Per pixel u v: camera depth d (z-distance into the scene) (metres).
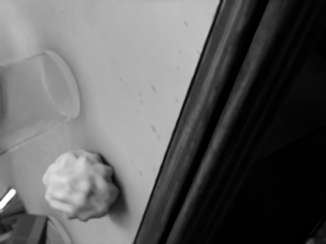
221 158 0.550
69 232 0.817
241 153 0.566
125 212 0.682
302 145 1.291
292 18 0.444
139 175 0.632
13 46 0.747
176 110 0.547
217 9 0.465
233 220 1.184
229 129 0.519
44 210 0.855
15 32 0.730
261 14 0.451
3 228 0.975
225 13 0.460
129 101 0.598
